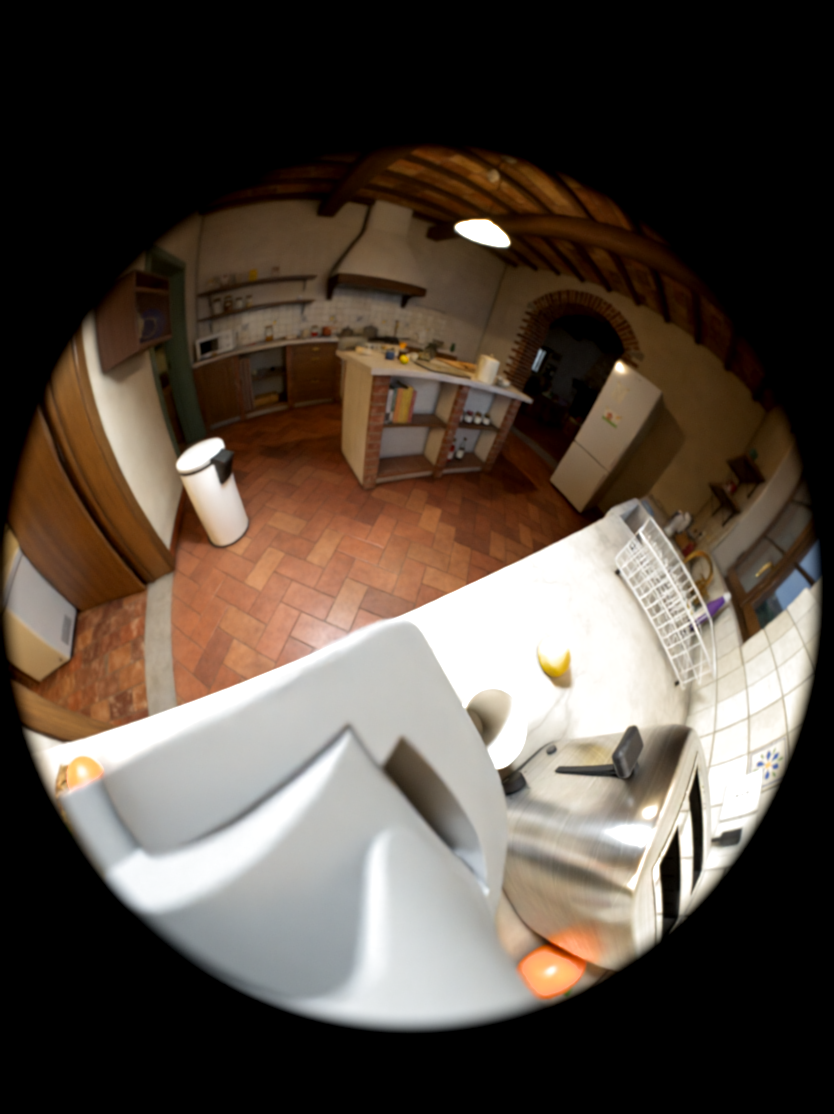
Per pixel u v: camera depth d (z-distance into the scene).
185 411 1.484
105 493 0.442
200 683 0.841
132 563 0.789
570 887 0.054
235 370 1.604
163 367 1.320
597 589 0.413
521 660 0.293
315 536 1.448
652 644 0.379
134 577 0.820
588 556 0.466
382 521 1.634
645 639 0.380
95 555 0.524
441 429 1.747
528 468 2.786
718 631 0.342
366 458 1.551
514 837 0.120
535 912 0.074
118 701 0.562
